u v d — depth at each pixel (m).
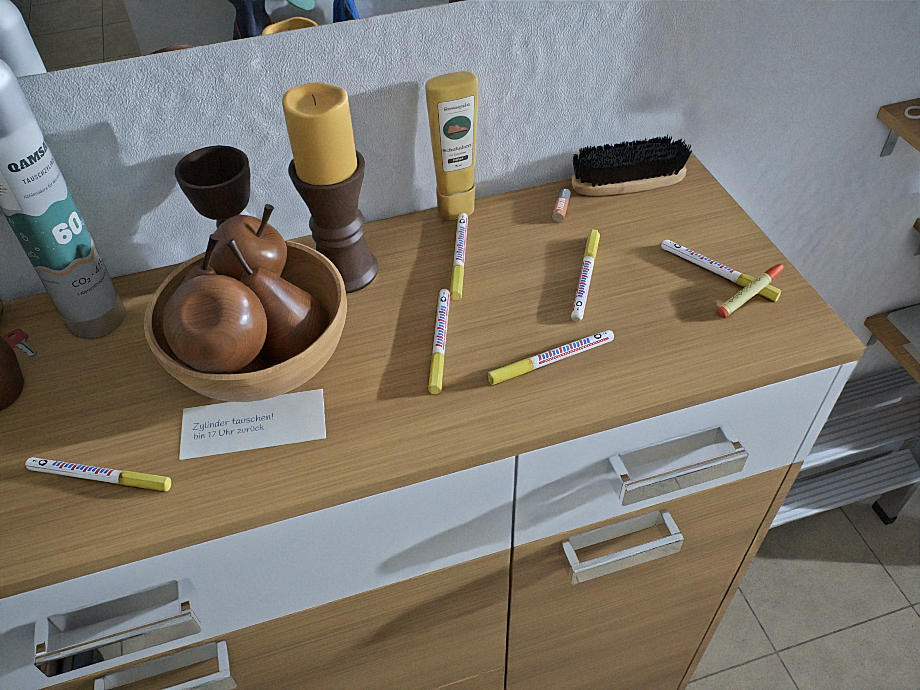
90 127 0.792
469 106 0.853
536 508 0.843
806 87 1.034
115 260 0.911
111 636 0.700
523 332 0.832
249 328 0.679
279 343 0.745
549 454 0.773
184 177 0.822
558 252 0.914
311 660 0.945
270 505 0.703
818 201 1.202
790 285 0.866
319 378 0.799
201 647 0.836
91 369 0.817
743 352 0.805
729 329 0.826
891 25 1.004
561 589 1.015
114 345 0.838
